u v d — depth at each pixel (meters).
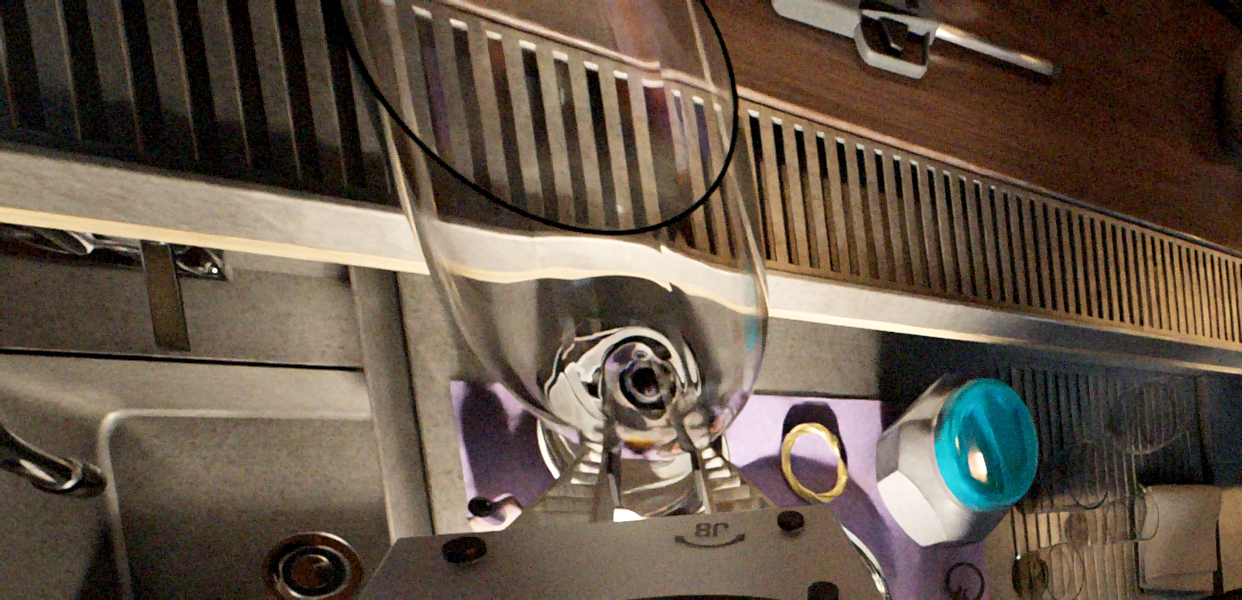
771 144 0.358
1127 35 0.542
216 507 0.506
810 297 0.384
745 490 0.167
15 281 0.379
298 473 0.534
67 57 0.215
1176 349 0.597
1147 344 0.569
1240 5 0.629
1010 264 0.500
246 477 0.516
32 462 0.299
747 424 0.539
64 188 0.221
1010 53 0.445
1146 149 0.554
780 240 0.360
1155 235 0.565
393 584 0.082
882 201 0.433
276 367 0.450
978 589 0.681
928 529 0.553
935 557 0.649
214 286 0.426
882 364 0.620
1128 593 0.969
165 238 0.253
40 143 0.211
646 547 0.101
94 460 0.468
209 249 0.374
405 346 0.437
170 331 0.345
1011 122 0.461
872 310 0.415
